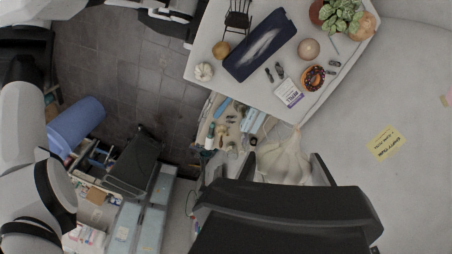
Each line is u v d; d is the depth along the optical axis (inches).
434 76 4.93
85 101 46.14
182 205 81.66
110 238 36.24
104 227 45.48
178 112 62.44
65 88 44.14
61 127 31.55
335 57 14.30
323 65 15.04
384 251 5.20
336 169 14.84
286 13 10.24
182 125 67.89
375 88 12.29
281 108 19.14
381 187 8.85
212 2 10.34
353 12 7.82
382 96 11.26
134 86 51.33
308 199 2.13
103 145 74.02
